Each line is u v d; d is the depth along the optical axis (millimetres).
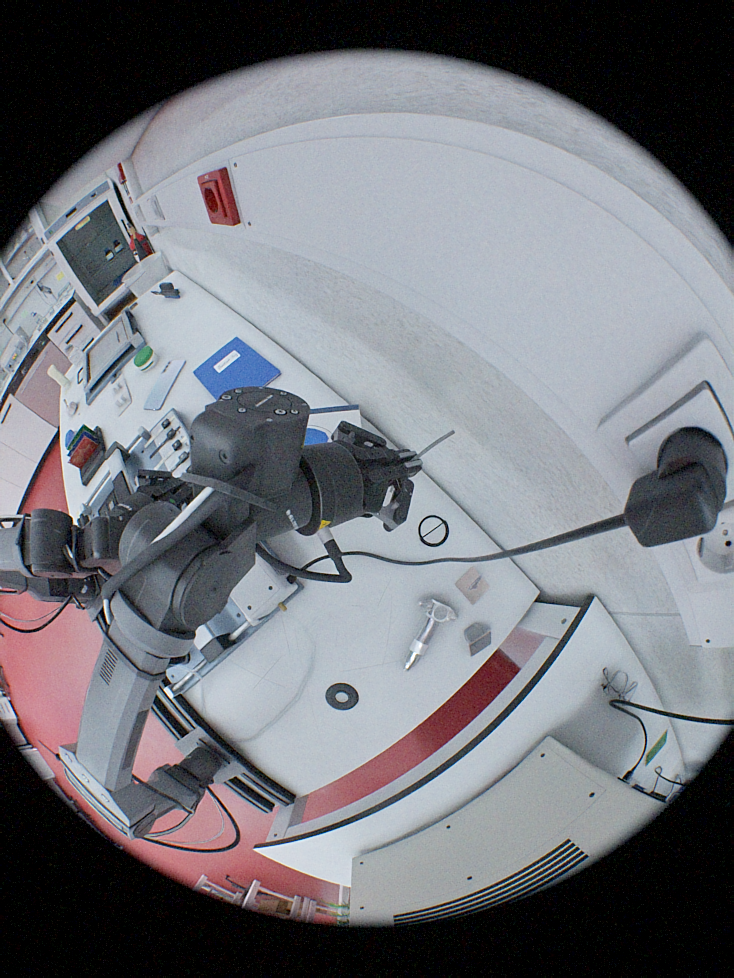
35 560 95
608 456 107
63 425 531
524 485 295
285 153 74
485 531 468
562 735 215
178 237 475
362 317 300
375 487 259
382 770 843
